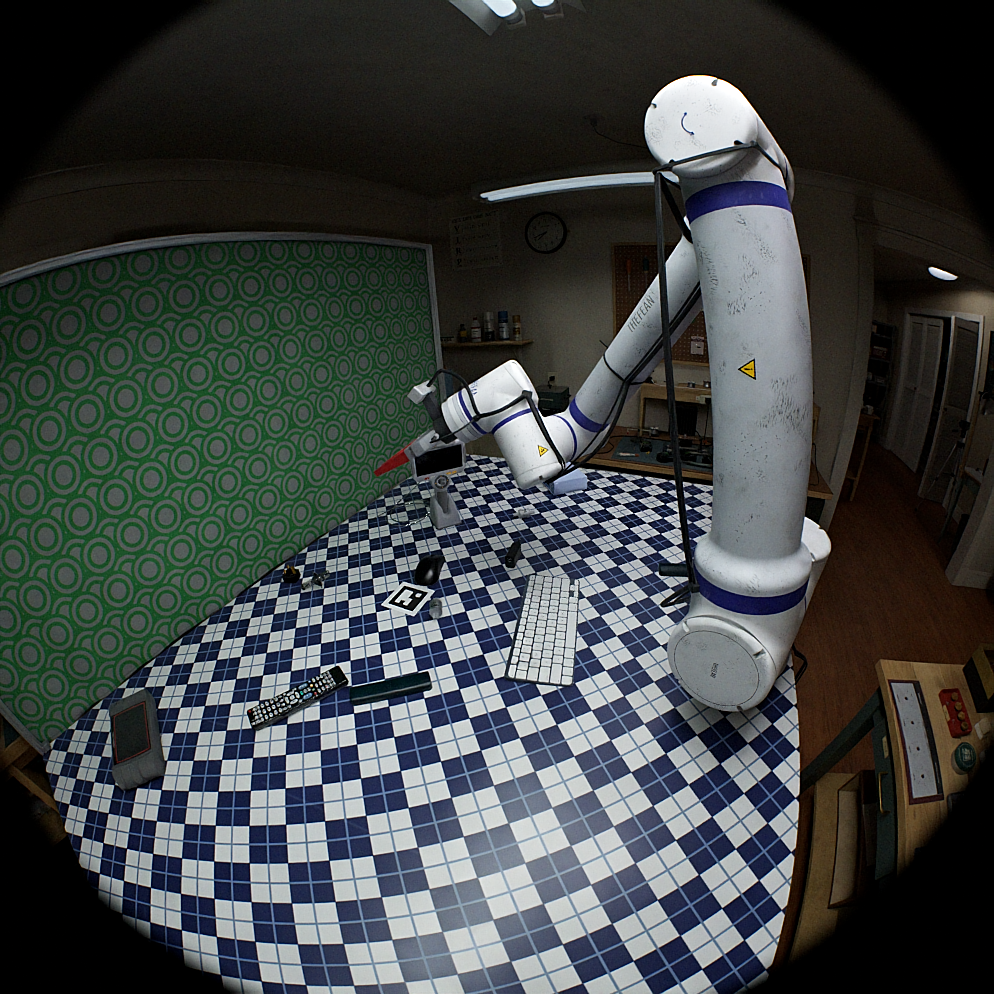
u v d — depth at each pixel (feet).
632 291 6.539
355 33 1.705
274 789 1.435
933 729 1.203
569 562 3.155
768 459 1.044
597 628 2.454
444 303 8.616
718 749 1.500
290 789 1.452
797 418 0.971
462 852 1.217
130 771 1.191
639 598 2.666
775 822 1.031
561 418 2.380
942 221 2.484
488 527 3.763
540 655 2.262
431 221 7.787
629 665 2.134
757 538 1.142
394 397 4.524
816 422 5.277
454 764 1.651
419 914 0.930
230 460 2.785
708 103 0.656
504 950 0.773
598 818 1.313
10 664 1.012
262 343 2.851
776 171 0.729
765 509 1.097
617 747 1.649
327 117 3.170
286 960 0.600
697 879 0.919
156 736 1.495
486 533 3.667
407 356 4.631
